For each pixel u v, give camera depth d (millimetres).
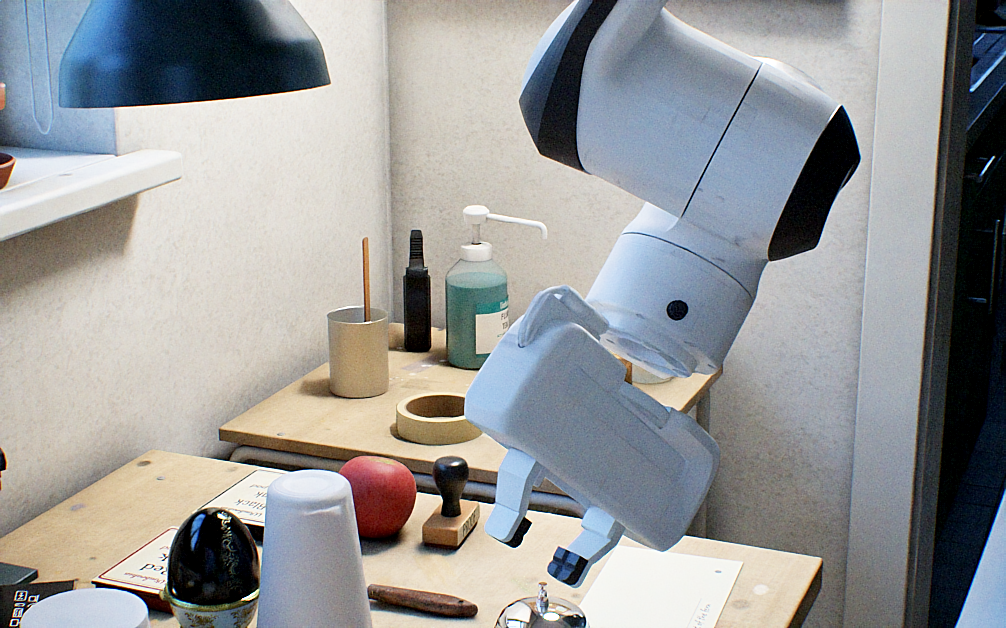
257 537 1378
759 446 1939
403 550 1362
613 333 954
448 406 1721
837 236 1835
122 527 1408
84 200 1398
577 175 1936
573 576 951
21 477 1432
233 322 1732
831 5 1770
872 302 1826
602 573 1317
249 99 1714
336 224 1923
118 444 1562
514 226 1986
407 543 1375
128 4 838
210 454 1718
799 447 1920
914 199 1777
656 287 925
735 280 938
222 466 1541
